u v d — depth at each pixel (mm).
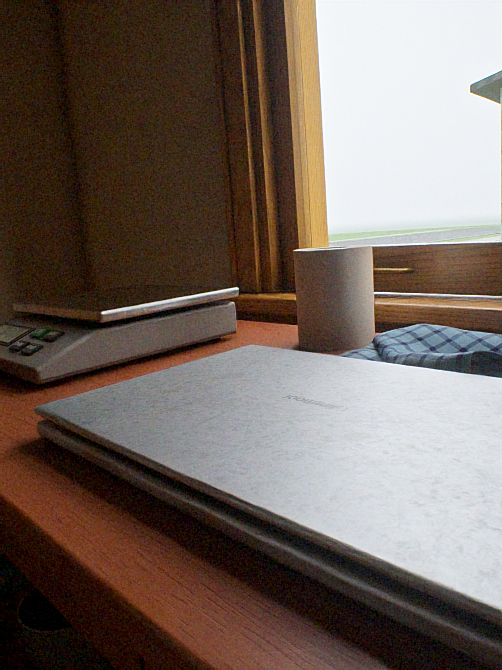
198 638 165
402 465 224
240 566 201
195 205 915
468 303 582
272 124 797
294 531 186
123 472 272
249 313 850
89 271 1233
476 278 622
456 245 631
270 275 823
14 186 1099
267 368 403
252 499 206
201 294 589
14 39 1068
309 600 179
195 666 156
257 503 202
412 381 341
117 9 968
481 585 145
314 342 553
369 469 223
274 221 815
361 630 163
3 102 1066
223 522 216
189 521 236
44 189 1147
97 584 199
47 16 1112
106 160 1091
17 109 1088
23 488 280
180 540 222
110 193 1104
